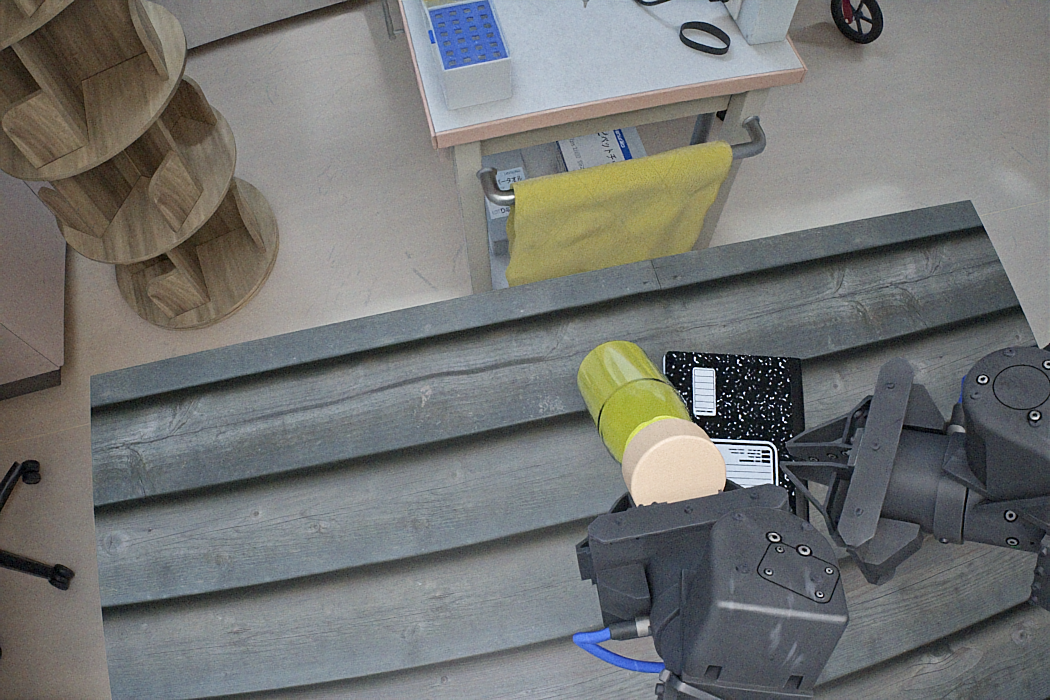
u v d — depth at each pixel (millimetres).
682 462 457
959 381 1009
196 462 984
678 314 1058
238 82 2171
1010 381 331
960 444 382
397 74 2161
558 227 1167
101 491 968
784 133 2060
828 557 326
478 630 897
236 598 913
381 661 883
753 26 1050
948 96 2127
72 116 1189
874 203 1967
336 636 895
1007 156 2038
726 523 342
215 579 922
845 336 1040
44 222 1739
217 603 910
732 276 1080
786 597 303
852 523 381
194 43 2191
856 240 1101
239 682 871
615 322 1054
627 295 1070
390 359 1039
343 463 982
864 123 2077
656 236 1264
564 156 1612
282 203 1992
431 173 2018
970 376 345
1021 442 305
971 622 874
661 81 1057
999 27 2265
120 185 1544
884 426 397
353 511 957
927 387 1007
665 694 320
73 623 1561
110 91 1296
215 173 1595
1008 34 2253
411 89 2136
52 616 1565
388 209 1976
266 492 968
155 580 921
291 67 2186
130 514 955
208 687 867
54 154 1225
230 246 1906
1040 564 325
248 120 2110
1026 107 2119
